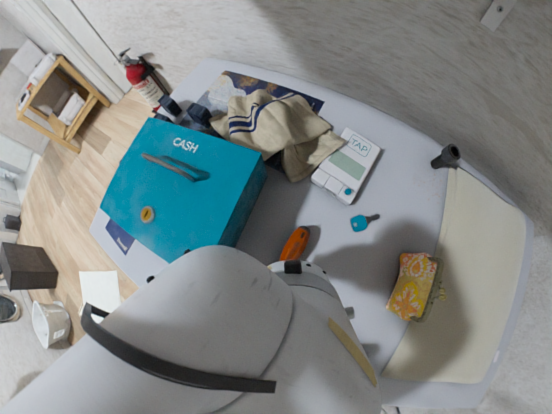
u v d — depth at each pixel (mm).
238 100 328
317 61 317
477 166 281
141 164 233
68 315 881
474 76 156
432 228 250
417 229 253
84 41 789
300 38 284
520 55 76
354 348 62
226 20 300
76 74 955
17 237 1178
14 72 688
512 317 157
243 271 62
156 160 202
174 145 235
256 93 321
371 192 277
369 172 286
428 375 164
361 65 276
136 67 534
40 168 1414
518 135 153
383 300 230
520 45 68
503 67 108
